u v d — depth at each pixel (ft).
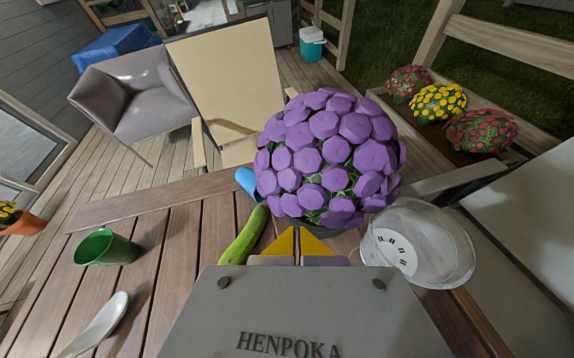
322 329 0.218
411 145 3.244
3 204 4.005
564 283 1.573
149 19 12.640
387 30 9.739
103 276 1.270
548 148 2.467
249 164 1.740
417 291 0.990
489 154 2.819
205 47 2.599
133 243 1.304
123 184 5.238
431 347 0.197
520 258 1.805
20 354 1.057
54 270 1.346
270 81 3.137
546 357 1.465
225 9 9.735
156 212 1.543
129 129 4.470
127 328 1.065
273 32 8.869
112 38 7.991
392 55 7.907
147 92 4.972
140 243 1.387
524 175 1.711
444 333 0.880
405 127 3.276
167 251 1.319
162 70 4.240
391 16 11.021
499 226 1.922
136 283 1.212
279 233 1.290
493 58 6.695
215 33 2.543
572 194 1.479
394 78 3.503
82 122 7.262
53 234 4.490
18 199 5.064
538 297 1.707
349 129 0.477
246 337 0.215
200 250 1.293
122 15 9.156
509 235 1.859
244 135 3.571
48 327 1.123
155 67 5.093
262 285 0.275
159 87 5.198
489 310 1.666
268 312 0.239
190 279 1.182
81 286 1.248
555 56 2.223
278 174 0.555
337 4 14.494
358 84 6.839
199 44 2.559
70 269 1.334
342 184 0.489
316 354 0.197
